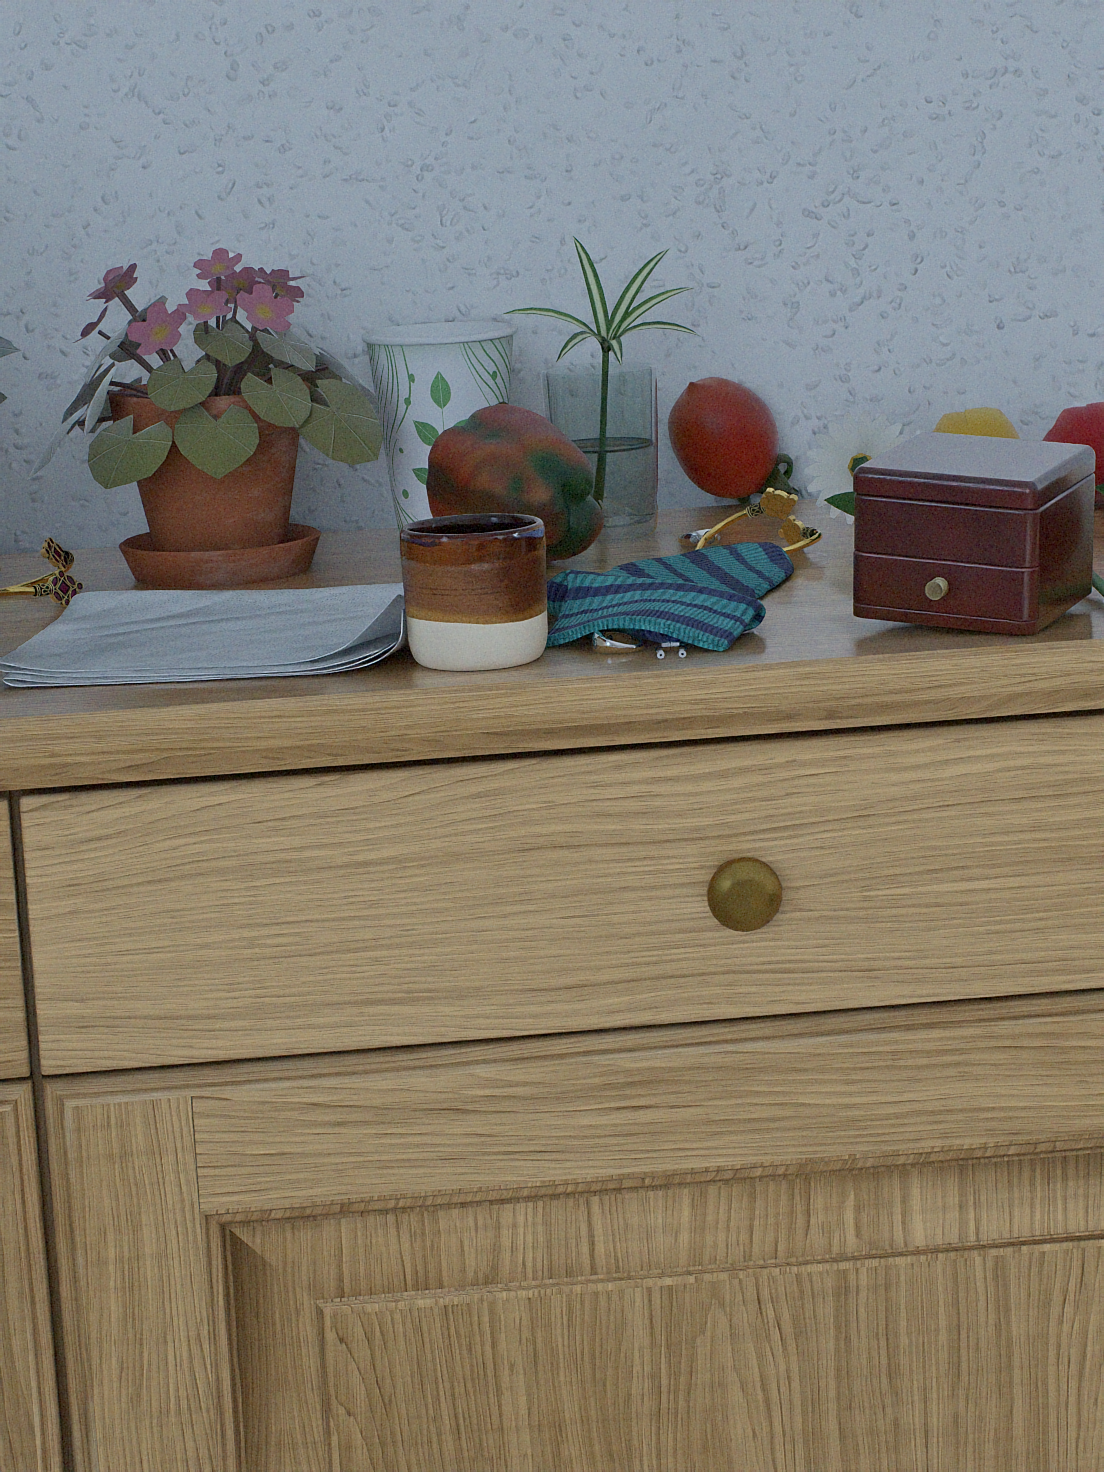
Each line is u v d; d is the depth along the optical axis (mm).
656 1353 1625
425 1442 1620
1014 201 2025
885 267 2023
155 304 1803
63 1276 1591
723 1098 1605
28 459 1989
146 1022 1568
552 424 1847
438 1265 1611
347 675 1578
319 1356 1611
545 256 2000
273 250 1983
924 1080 1614
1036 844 1599
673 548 1874
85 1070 1569
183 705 1532
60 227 1967
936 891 1598
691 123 1996
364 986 1576
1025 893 1603
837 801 1585
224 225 1977
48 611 1782
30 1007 1584
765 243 2013
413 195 1986
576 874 1578
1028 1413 1651
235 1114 1581
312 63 1966
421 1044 1596
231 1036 1574
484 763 1564
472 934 1578
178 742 1527
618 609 1621
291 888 1564
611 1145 1603
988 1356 1644
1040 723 1589
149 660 1610
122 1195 1582
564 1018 1589
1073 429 1920
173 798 1551
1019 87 2013
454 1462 1624
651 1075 1599
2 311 1972
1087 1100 1625
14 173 1959
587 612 1634
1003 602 1586
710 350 2021
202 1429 1606
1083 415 1925
